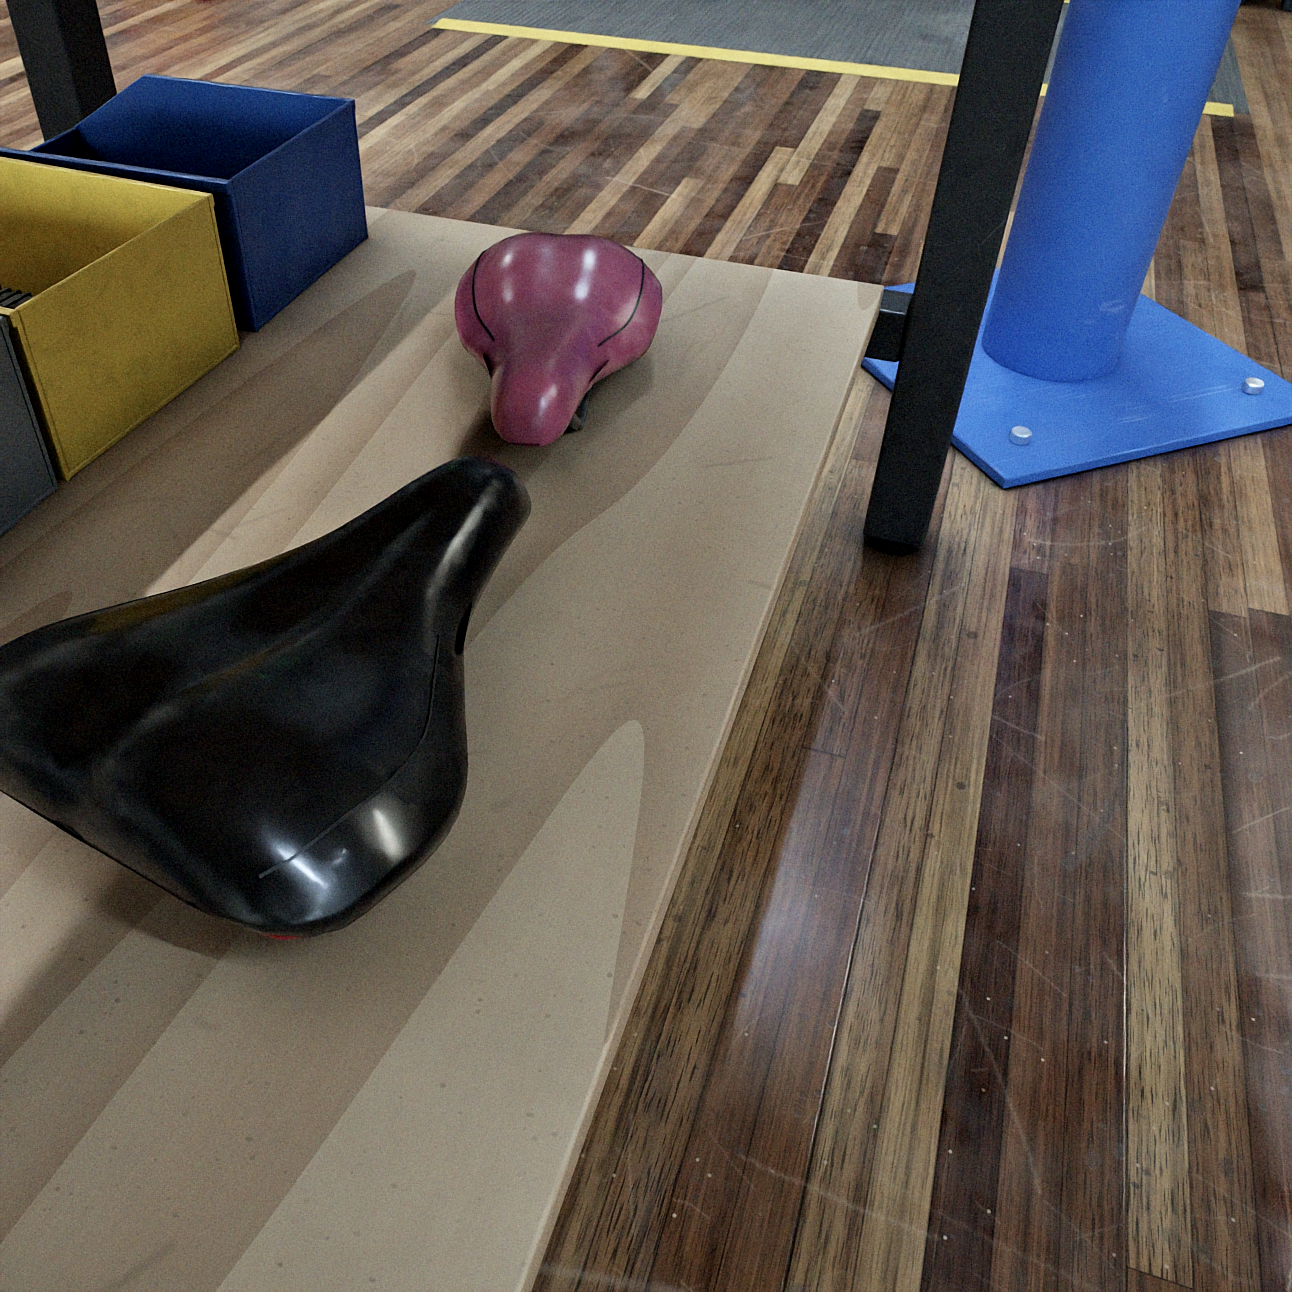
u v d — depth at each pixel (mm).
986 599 941
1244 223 1527
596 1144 604
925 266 825
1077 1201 585
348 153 840
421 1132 373
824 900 720
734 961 687
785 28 2196
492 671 533
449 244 887
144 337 672
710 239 1468
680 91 1914
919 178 1634
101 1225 350
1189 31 972
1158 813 775
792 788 788
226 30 2152
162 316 682
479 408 707
